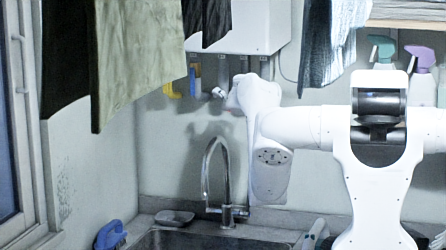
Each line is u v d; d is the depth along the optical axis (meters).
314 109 2.044
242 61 2.787
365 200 2.027
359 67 2.778
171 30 1.068
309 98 2.856
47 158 2.554
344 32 1.367
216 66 2.927
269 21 2.590
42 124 2.529
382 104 2.012
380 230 2.033
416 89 2.589
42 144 2.547
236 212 2.973
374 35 2.623
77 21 0.957
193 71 2.827
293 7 2.795
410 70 2.595
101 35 0.906
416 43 2.703
